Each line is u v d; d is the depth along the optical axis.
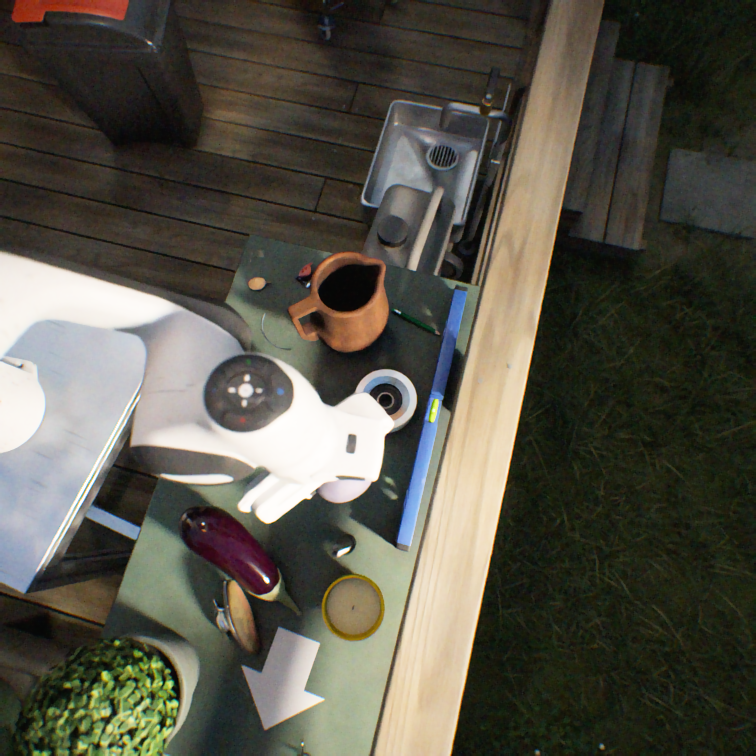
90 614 1.515
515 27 2.024
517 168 0.819
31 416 0.847
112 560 1.031
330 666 0.787
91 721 0.547
